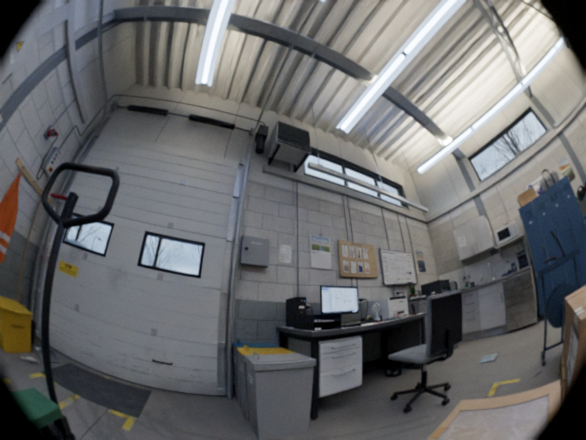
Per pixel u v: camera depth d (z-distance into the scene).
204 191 2.158
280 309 2.023
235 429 0.818
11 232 0.474
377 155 4.246
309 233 2.578
